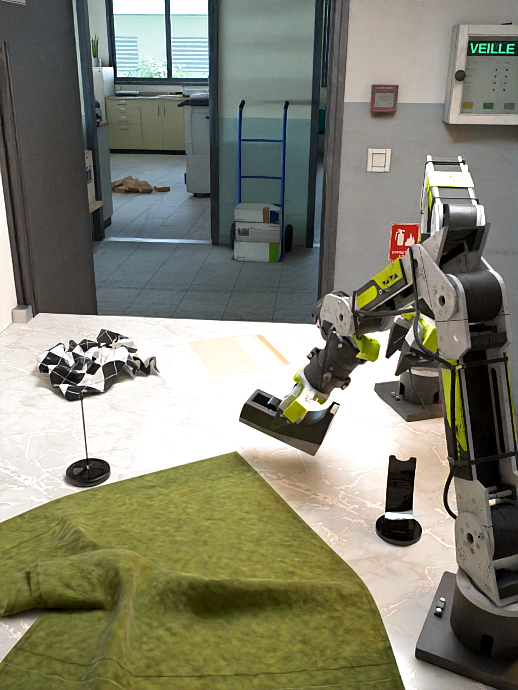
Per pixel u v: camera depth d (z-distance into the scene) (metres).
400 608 0.842
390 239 2.644
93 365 1.424
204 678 0.739
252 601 0.823
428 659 0.764
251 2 5.105
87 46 5.324
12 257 1.713
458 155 2.508
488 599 0.742
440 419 1.290
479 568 0.747
